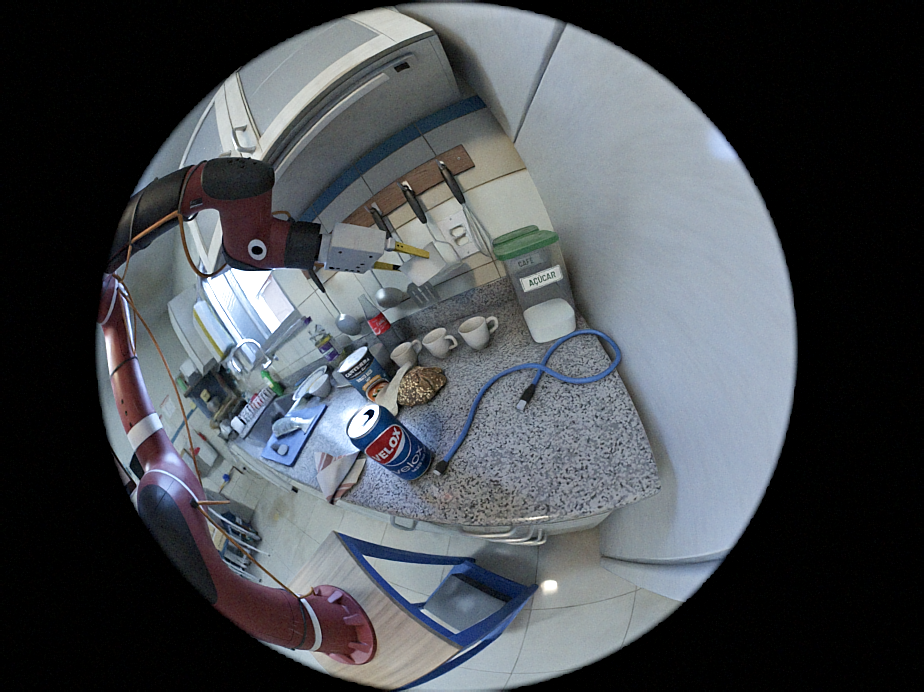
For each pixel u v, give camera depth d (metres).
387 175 0.424
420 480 0.263
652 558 0.078
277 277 0.667
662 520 0.099
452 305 0.616
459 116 0.301
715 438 0.053
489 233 0.487
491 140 0.334
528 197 0.410
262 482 1.773
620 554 0.201
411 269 0.395
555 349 0.341
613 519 0.323
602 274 0.246
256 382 1.307
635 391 0.226
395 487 0.269
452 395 0.382
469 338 0.430
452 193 0.407
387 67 0.096
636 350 0.204
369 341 0.758
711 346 0.064
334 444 0.425
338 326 0.689
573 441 0.206
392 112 0.246
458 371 0.432
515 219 0.452
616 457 0.160
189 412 1.165
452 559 0.535
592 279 0.298
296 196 0.378
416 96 0.213
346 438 0.424
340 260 0.325
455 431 0.311
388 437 0.226
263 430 0.973
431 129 0.334
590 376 0.261
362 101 0.172
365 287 0.643
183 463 0.121
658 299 0.126
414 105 0.246
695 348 0.084
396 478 0.282
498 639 0.221
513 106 0.164
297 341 0.868
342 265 0.350
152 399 0.641
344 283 0.645
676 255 0.080
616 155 0.081
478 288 0.570
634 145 0.055
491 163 0.374
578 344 0.320
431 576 0.633
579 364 0.288
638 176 0.075
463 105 0.277
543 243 0.261
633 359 0.219
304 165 0.276
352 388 0.620
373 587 0.178
